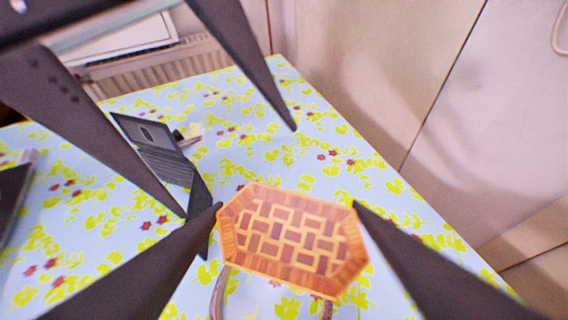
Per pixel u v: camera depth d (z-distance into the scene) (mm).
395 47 500
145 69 823
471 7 348
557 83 291
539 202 353
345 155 451
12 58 127
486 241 458
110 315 68
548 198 341
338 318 282
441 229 344
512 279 436
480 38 351
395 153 617
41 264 351
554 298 380
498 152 382
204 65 894
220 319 283
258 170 441
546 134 318
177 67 856
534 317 65
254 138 500
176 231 121
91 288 80
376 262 321
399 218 360
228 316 291
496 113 365
